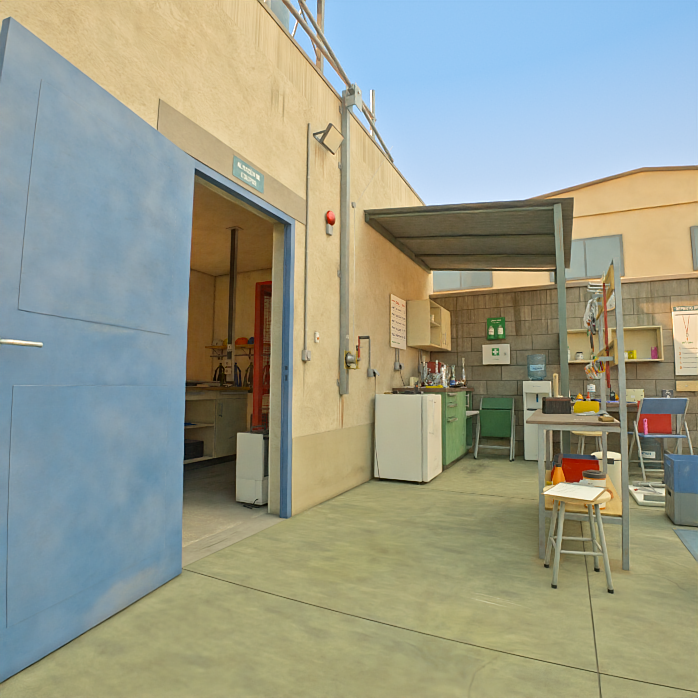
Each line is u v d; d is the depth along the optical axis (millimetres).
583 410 2954
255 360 3907
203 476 4325
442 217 4267
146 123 1883
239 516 3020
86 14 1750
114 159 1707
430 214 4069
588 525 2799
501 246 4963
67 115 1493
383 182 4858
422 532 2711
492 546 2459
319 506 3298
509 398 5764
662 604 1735
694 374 4859
